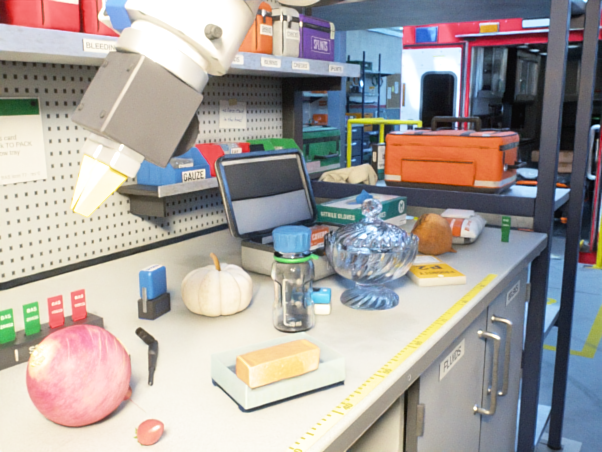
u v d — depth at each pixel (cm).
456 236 130.2
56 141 113.1
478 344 114.7
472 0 163.7
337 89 166.9
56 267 116.0
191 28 41.2
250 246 109.8
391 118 1176.3
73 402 55.1
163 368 72.2
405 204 157.1
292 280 80.9
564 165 660.6
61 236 116.2
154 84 41.7
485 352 119.8
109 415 61.3
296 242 80.3
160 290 89.3
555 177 147.4
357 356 75.5
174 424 59.6
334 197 180.3
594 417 234.5
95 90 43.8
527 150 786.5
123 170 42.0
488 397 126.4
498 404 135.4
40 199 111.5
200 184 129.3
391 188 169.9
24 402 64.0
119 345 59.7
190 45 42.6
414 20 203.2
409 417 89.8
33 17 86.2
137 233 132.7
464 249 130.4
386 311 91.8
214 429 58.7
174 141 43.8
